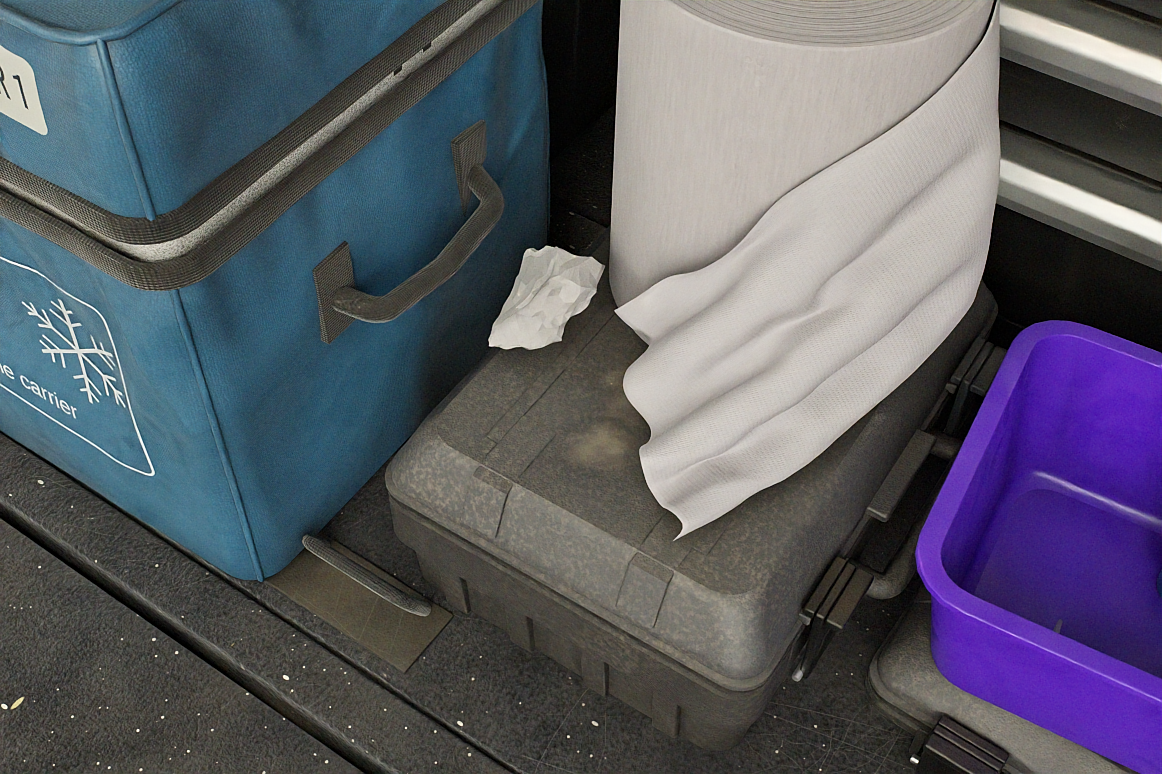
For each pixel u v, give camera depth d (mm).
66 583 722
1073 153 718
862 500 638
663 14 532
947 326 627
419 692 683
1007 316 814
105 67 470
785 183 557
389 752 662
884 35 512
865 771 659
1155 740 561
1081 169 711
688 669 596
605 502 609
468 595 693
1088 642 636
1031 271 782
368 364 709
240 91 525
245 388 616
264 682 690
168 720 671
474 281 763
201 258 549
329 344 667
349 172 614
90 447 702
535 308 647
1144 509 681
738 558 590
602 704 680
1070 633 639
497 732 669
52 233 565
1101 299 766
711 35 518
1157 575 661
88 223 534
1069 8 656
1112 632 640
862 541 661
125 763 656
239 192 549
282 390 648
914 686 634
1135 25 648
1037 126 719
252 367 612
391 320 651
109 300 571
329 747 715
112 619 708
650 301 618
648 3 538
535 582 625
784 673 627
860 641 706
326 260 622
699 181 573
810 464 625
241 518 677
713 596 578
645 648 605
